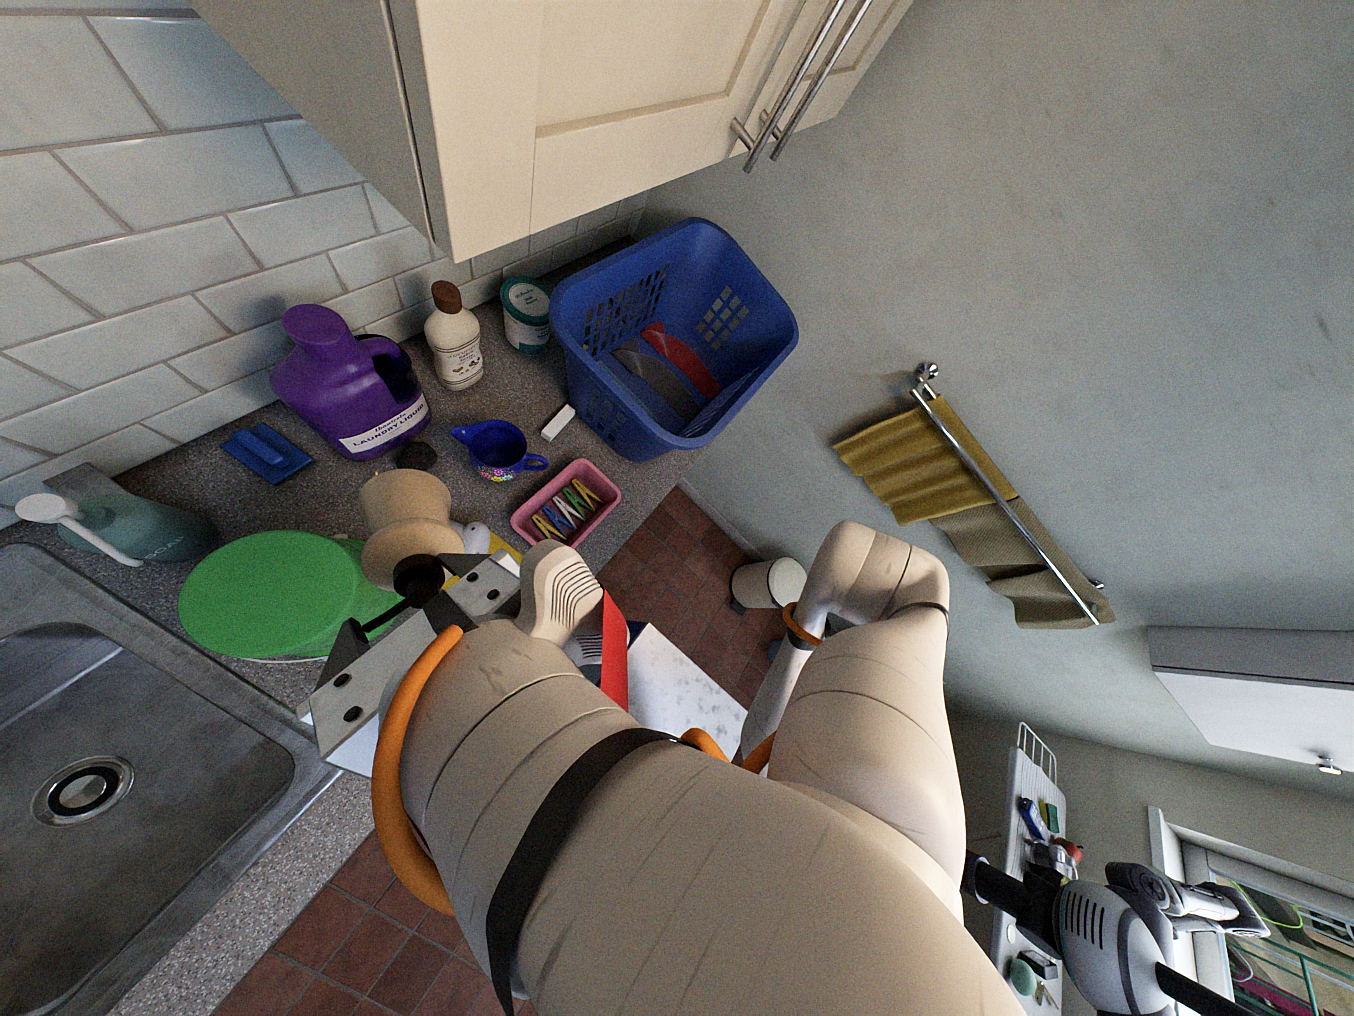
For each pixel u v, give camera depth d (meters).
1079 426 0.818
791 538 1.756
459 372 0.694
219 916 0.456
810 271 0.904
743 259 0.879
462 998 1.141
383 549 0.264
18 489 0.432
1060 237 0.644
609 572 1.698
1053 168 0.598
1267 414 0.653
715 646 1.856
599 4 0.206
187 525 0.486
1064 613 1.082
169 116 0.318
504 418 0.775
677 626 1.788
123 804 0.539
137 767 0.552
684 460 0.967
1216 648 0.925
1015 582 1.107
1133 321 0.665
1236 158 0.507
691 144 0.367
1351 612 0.779
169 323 0.424
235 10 0.201
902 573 0.298
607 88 0.252
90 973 0.494
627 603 1.701
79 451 0.450
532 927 0.076
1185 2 0.457
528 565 0.169
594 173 0.293
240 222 0.405
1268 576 0.816
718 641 1.872
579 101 0.243
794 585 1.705
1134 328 0.670
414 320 0.698
